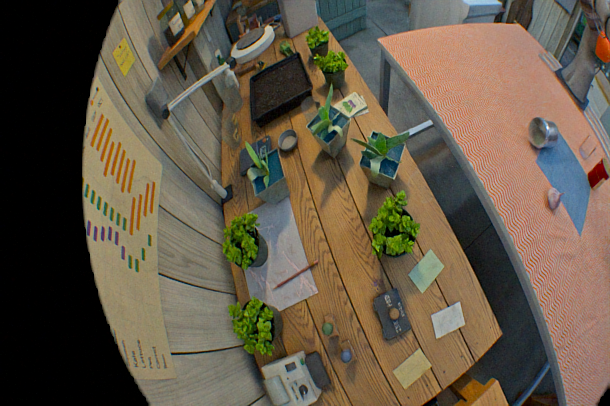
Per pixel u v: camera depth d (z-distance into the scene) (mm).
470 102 623
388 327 429
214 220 509
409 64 699
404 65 695
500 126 583
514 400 728
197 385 159
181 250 303
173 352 149
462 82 667
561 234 419
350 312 458
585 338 252
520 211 459
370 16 2623
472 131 569
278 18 1080
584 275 348
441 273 496
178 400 90
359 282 492
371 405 349
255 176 495
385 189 601
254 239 448
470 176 552
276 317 399
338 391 366
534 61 818
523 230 436
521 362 863
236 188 599
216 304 361
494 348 955
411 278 492
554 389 643
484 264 1215
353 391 367
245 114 745
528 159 531
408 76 672
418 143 1629
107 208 90
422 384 372
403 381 377
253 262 427
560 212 449
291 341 417
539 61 830
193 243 362
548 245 411
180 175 377
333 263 511
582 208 445
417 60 712
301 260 509
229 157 654
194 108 520
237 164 640
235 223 434
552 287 358
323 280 491
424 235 542
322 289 481
